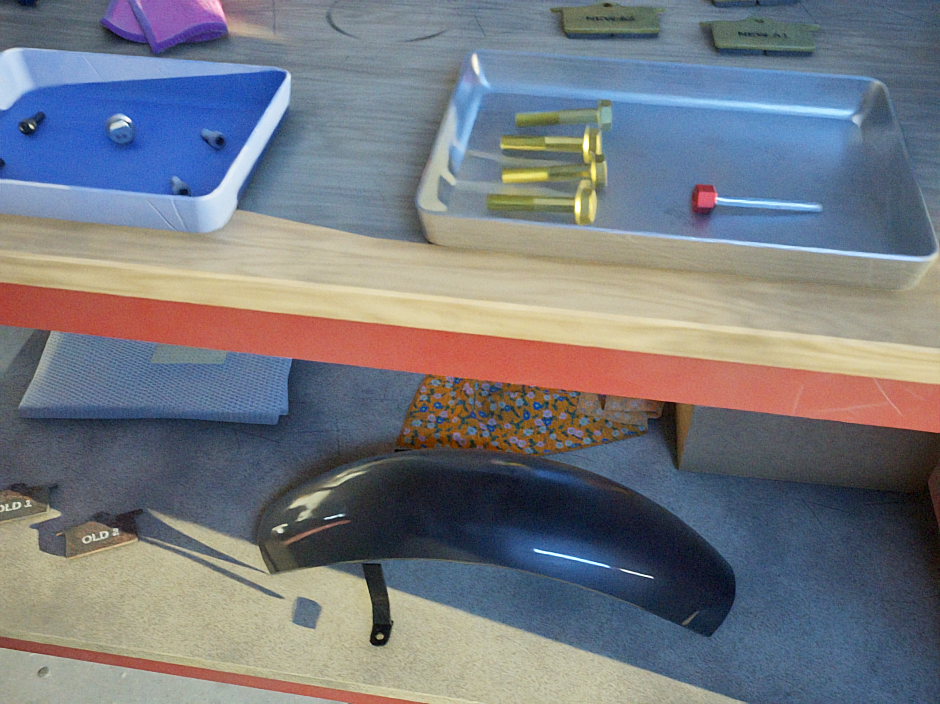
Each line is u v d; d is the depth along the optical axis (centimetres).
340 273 50.3
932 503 100.7
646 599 85.2
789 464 100.9
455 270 50.5
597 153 55.9
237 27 71.5
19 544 97.4
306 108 62.8
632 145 58.8
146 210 51.4
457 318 49.6
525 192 55.2
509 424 108.8
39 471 104.3
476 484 86.7
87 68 62.7
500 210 53.4
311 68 66.8
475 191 55.3
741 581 93.9
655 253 49.1
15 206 52.9
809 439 97.8
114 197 51.0
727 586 89.9
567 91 63.1
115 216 52.2
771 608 91.7
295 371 115.3
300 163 58.0
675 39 69.8
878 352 46.5
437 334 54.1
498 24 71.7
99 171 56.9
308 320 55.0
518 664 87.6
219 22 69.0
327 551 88.7
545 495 86.1
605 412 109.2
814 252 47.3
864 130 59.7
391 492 87.8
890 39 69.7
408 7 73.9
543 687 86.0
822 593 92.9
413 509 86.1
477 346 54.3
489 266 50.7
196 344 58.1
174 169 57.0
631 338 48.6
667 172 56.6
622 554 84.9
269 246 52.0
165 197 50.4
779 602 92.2
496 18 72.5
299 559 90.7
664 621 90.8
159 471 104.2
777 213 53.6
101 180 56.2
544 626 90.4
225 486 102.7
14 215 54.2
